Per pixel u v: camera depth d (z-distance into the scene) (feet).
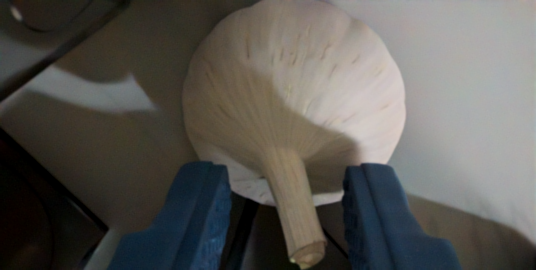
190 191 0.343
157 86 0.534
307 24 0.386
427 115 0.499
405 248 0.271
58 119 0.578
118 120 0.565
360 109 0.389
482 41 0.454
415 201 0.552
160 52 0.513
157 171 0.592
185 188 0.347
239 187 0.440
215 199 0.339
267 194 0.430
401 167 0.534
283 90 0.376
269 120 0.379
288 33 0.383
